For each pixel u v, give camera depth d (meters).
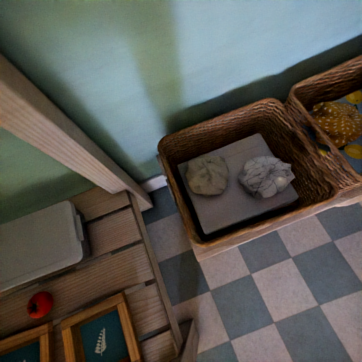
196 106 0.576
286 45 0.500
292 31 0.471
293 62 0.562
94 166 0.497
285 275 0.788
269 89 0.629
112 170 0.561
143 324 0.539
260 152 0.601
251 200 0.562
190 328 0.680
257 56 0.496
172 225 0.909
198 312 0.788
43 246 0.549
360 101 0.611
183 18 0.360
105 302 0.549
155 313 0.543
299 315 0.743
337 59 0.624
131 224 0.629
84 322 0.559
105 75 0.399
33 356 0.552
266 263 0.809
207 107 0.598
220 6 0.366
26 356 0.554
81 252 0.541
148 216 0.937
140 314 0.547
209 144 0.635
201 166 0.539
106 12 0.314
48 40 0.319
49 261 0.534
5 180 0.562
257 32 0.439
